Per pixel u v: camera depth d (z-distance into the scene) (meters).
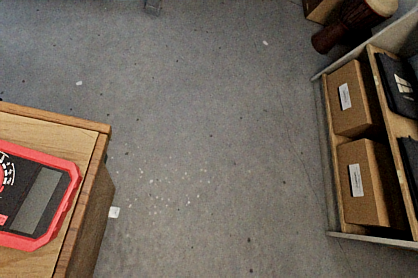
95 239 0.616
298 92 1.669
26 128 0.266
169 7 1.553
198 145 1.253
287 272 1.161
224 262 1.079
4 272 0.216
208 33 1.585
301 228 1.277
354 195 1.217
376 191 1.132
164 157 1.166
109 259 0.937
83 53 1.226
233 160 1.291
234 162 1.288
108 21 1.351
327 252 1.276
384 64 1.244
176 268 1.004
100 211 0.565
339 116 1.436
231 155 1.298
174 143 1.211
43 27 1.204
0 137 0.254
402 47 1.336
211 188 1.189
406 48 1.339
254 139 1.390
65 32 1.235
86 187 0.264
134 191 1.061
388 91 1.190
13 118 0.265
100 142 0.287
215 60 1.517
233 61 1.567
